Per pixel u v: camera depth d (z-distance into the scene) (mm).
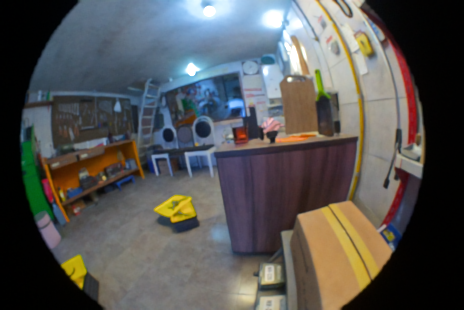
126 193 1444
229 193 454
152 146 2293
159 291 243
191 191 1498
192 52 1474
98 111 1504
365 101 297
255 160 405
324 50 491
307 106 516
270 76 1674
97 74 991
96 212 822
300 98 516
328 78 586
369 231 64
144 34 788
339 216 149
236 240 503
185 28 918
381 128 213
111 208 993
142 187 1680
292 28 753
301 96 513
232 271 424
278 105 1766
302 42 725
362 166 365
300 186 380
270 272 228
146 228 785
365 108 309
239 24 956
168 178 2032
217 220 915
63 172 710
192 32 1018
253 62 1853
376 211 181
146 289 227
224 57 1778
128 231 695
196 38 1154
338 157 320
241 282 341
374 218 177
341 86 471
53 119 522
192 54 1530
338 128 363
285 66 1399
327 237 124
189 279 368
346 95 448
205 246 639
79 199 786
